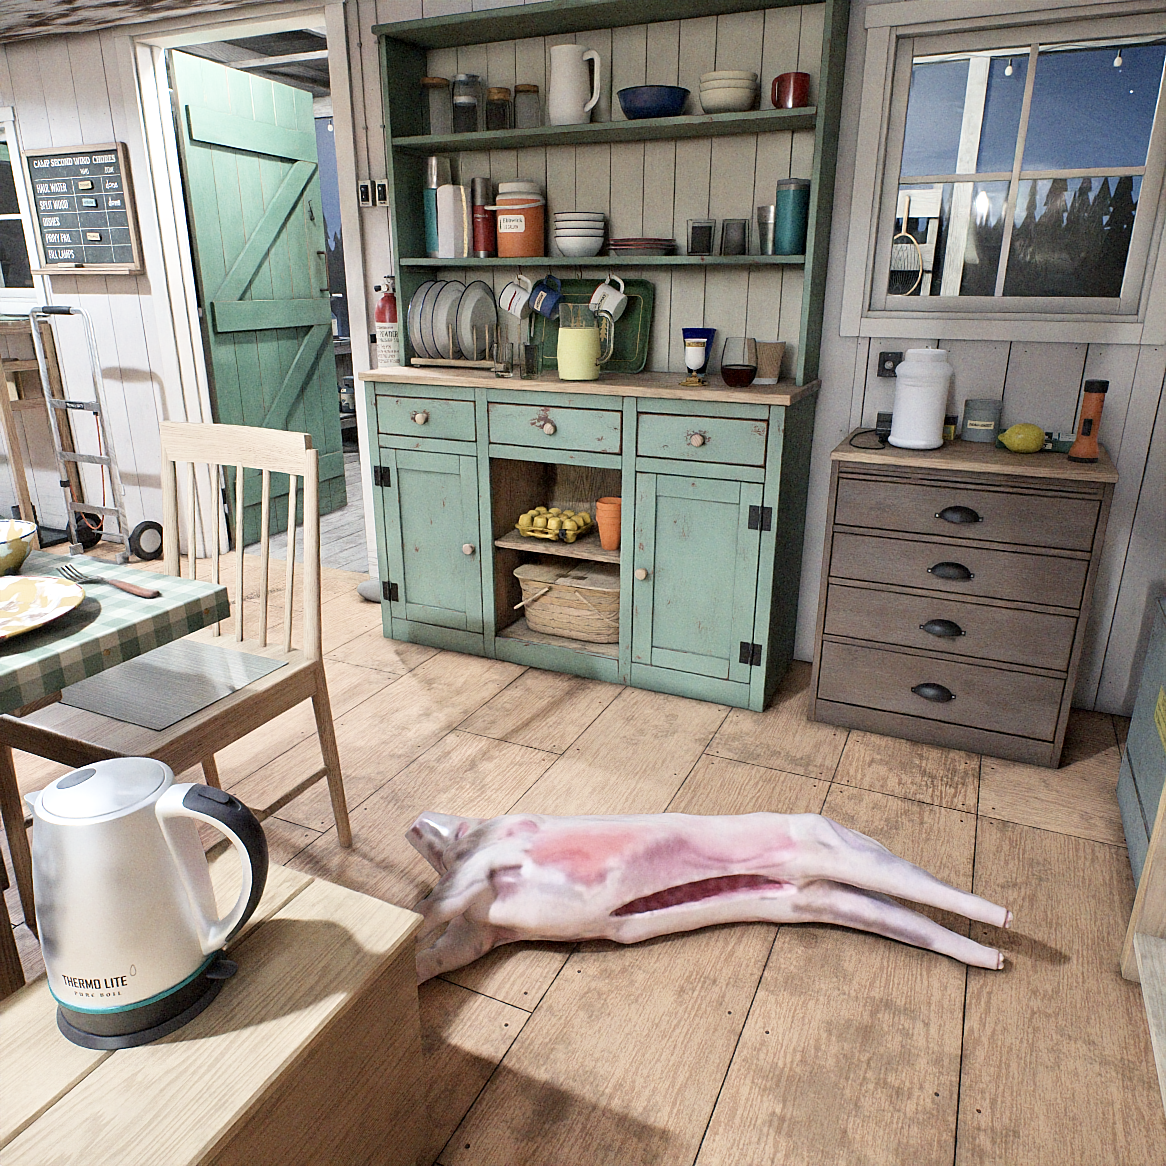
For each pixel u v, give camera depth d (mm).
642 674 2596
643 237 2615
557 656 2705
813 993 1497
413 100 2709
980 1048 1391
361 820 1973
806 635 2777
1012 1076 1342
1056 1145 1235
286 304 4018
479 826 1654
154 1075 814
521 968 1550
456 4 2656
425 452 2690
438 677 2684
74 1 3075
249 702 1542
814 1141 1240
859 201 2344
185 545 3862
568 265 2720
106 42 3245
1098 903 1715
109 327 3667
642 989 1505
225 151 3594
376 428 2740
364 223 3011
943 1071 1350
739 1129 1257
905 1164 1208
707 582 2429
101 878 794
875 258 2418
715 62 2399
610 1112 1282
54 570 1267
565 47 2406
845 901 1609
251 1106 791
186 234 3495
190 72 3382
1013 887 1760
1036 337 2264
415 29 2502
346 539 4110
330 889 1063
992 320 2296
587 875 1534
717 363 2632
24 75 3459
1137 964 1512
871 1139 1243
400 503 2795
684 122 2280
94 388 3814
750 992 1499
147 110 3268
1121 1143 1238
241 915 861
